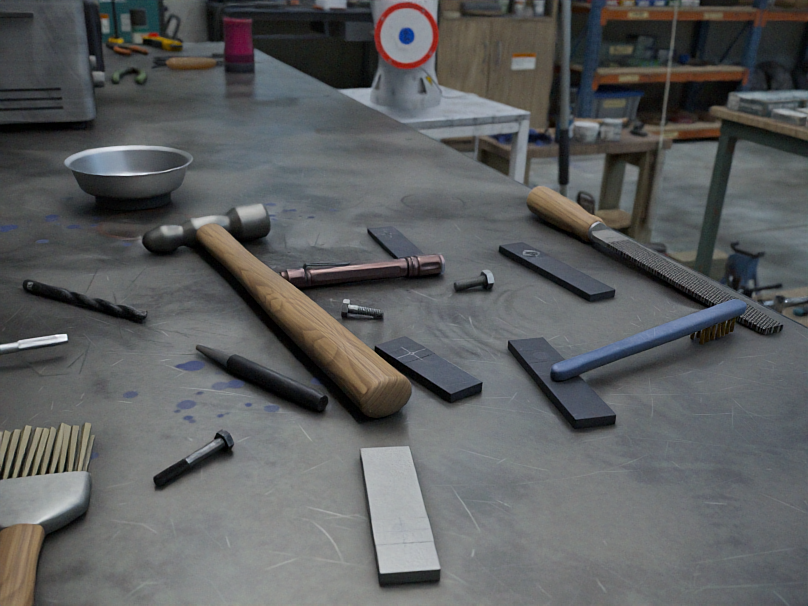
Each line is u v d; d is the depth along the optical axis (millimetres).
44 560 335
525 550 352
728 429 450
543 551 352
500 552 350
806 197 4339
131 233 712
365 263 623
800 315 2236
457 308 589
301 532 357
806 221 3928
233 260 607
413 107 1631
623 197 4199
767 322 573
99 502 371
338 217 777
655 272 650
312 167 950
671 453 426
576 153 2993
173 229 663
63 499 355
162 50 1909
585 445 430
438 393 471
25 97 1039
